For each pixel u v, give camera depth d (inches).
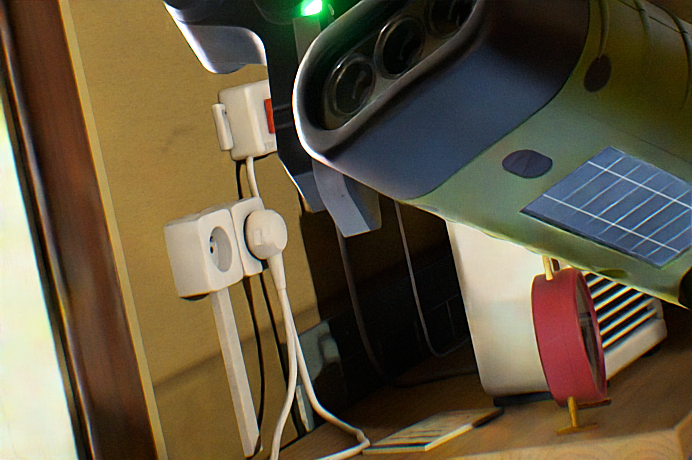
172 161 70.60
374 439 69.81
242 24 15.31
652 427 62.09
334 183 14.21
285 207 77.79
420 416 72.13
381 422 72.63
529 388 69.76
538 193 14.08
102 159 66.28
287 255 77.10
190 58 73.36
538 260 69.14
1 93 61.82
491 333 70.14
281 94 14.86
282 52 15.07
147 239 67.96
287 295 76.40
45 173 62.11
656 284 15.36
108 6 68.84
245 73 77.09
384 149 13.44
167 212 69.55
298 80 14.03
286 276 76.66
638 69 13.57
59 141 63.20
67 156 63.35
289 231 77.67
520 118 13.38
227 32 15.42
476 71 12.98
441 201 13.97
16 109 61.99
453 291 89.61
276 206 77.12
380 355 82.08
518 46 12.96
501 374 70.09
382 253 85.10
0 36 62.04
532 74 13.11
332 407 76.95
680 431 61.54
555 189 14.11
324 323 77.92
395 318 83.36
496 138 13.50
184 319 69.08
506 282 69.74
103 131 66.85
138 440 63.33
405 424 71.27
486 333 70.22
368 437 70.40
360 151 13.42
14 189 61.74
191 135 72.23
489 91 13.14
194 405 68.48
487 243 69.94
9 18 62.12
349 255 82.12
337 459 67.31
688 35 14.07
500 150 13.61
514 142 13.57
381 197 86.22
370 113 13.34
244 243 71.27
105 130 66.98
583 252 14.80
